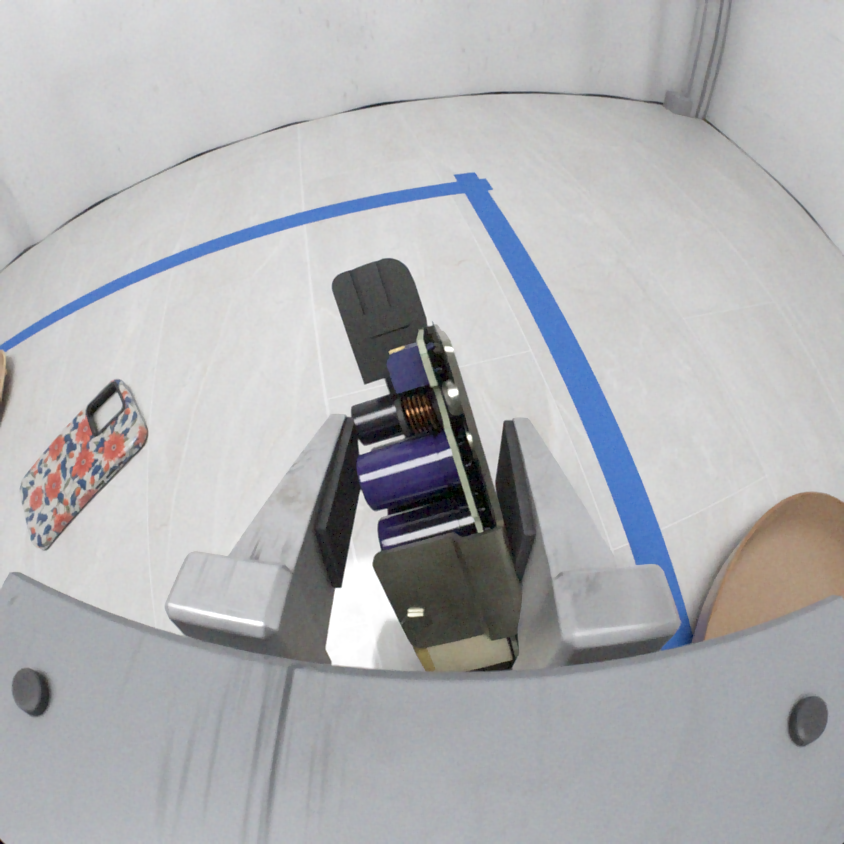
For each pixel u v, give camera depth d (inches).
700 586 7.85
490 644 3.23
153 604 8.24
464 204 14.14
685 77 18.25
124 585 8.43
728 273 12.38
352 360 11.13
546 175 15.08
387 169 15.63
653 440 9.63
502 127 17.40
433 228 13.52
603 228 13.38
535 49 17.50
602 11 14.76
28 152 12.43
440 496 3.84
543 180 14.88
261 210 14.89
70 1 5.60
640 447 9.57
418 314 3.39
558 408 10.18
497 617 2.88
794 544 7.64
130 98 13.63
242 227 14.46
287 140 18.05
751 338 10.98
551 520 2.55
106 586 8.38
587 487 9.21
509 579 2.78
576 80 19.45
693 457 9.33
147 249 14.67
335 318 11.85
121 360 11.83
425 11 14.55
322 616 2.76
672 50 16.81
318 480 2.89
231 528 9.15
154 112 15.21
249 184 16.09
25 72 7.72
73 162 15.16
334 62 16.45
